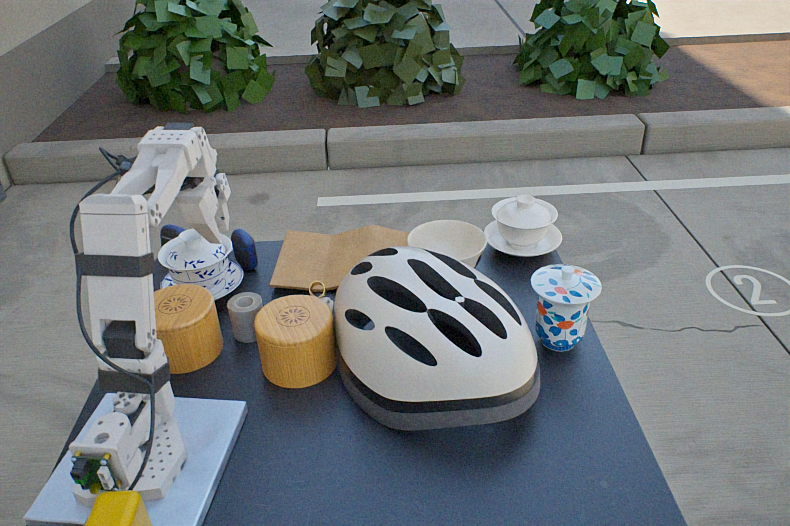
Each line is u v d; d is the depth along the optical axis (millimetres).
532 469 643
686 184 2741
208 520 608
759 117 2962
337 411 718
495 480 634
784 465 1533
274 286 905
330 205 2701
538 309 771
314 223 2580
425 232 946
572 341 767
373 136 2941
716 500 1461
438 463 654
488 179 2850
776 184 2713
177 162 658
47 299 2210
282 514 611
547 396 725
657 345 1902
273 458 667
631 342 1917
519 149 2980
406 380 655
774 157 2931
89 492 602
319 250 987
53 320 2110
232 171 2989
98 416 703
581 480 630
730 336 1924
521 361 652
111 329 604
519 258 961
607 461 648
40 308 2168
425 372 645
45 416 1753
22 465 1616
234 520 607
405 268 701
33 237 2569
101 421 597
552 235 982
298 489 634
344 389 746
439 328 832
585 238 2412
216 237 804
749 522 1412
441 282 707
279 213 2660
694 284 2147
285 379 744
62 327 2078
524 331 673
